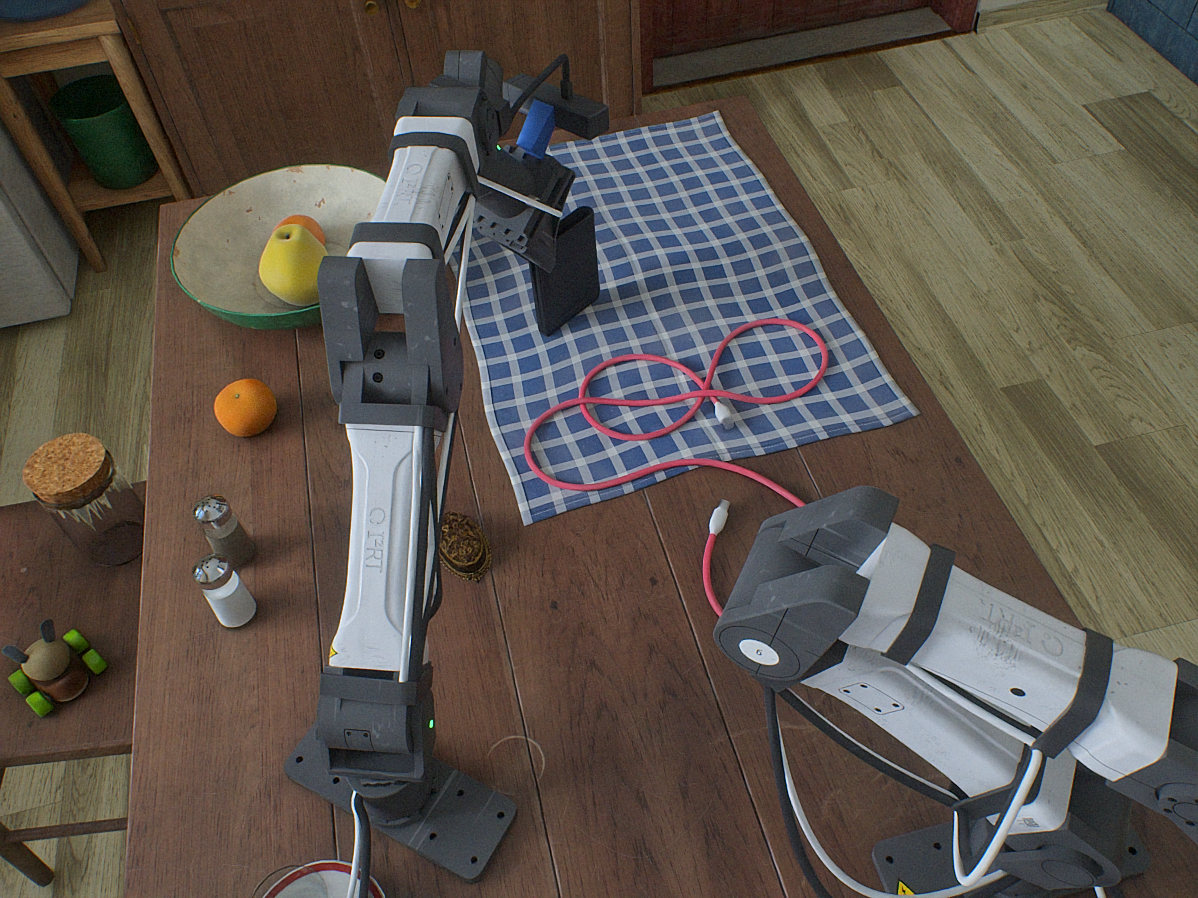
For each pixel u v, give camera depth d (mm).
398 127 869
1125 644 1738
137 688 953
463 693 929
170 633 988
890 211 2504
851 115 2772
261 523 1066
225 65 2143
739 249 1298
